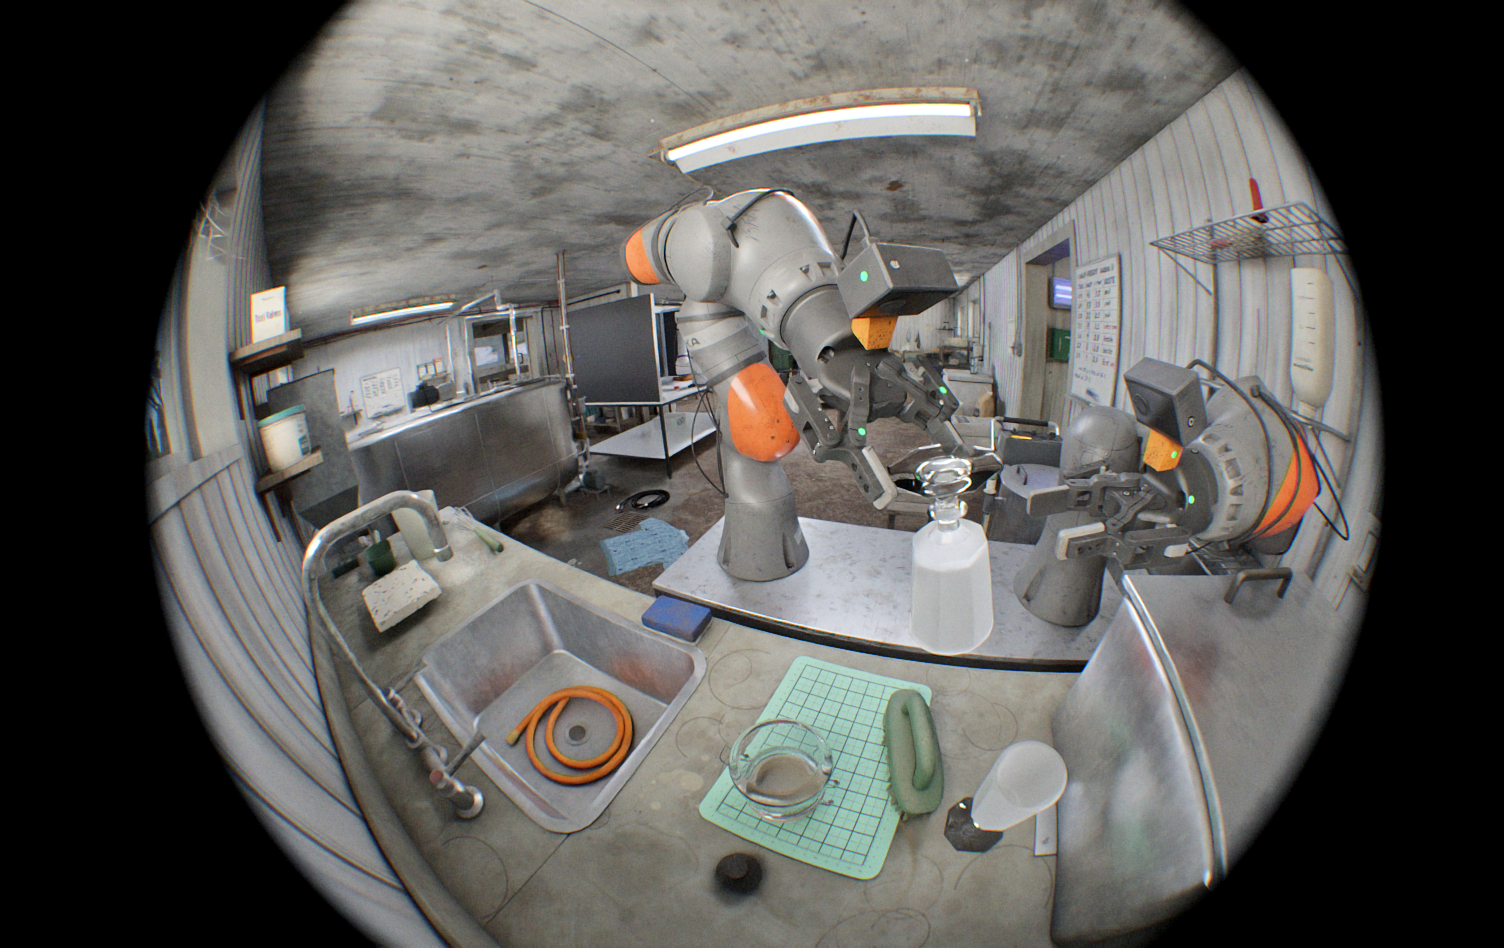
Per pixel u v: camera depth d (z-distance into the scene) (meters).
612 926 0.145
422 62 0.252
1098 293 1.250
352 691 0.311
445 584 0.679
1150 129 0.427
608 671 0.708
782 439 0.742
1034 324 2.573
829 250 0.295
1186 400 0.136
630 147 1.135
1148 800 0.096
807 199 2.013
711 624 0.627
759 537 0.848
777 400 0.727
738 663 0.539
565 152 1.037
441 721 0.345
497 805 0.253
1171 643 0.172
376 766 0.213
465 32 0.243
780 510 0.849
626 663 0.659
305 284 0.873
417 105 0.389
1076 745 0.248
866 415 0.246
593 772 0.471
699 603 0.817
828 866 0.230
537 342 5.023
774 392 0.727
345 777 0.133
